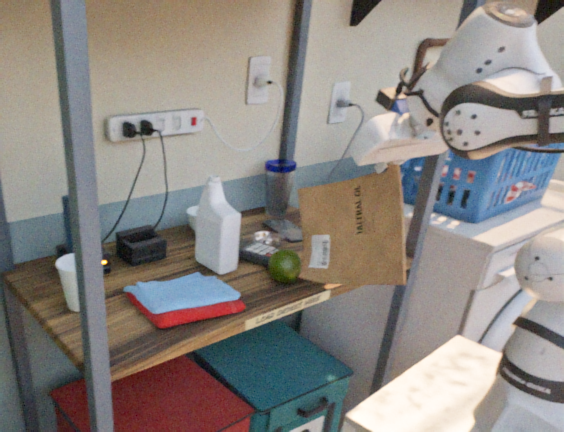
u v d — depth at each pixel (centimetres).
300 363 154.4
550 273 72.2
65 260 105.4
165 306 100.9
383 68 168.8
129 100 123.9
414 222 127.4
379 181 100.6
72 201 73.6
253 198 160.0
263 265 124.2
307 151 164.8
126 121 121.9
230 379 147.2
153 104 127.9
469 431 93.9
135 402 131.9
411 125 88.9
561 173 217.6
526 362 85.5
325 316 177.7
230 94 139.5
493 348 143.6
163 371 143.3
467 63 74.5
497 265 130.5
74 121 67.3
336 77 158.7
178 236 140.3
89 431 122.7
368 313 162.2
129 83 122.2
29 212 121.4
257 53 138.9
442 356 114.2
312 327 184.3
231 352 158.8
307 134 161.8
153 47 121.8
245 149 143.1
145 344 95.2
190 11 123.3
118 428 123.7
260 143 142.7
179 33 124.0
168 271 121.6
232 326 102.0
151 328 100.0
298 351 159.8
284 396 141.2
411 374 108.3
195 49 128.2
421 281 144.1
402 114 90.7
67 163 71.4
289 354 158.3
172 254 130.0
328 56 153.4
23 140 113.8
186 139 137.5
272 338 165.9
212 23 127.8
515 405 87.6
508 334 143.3
